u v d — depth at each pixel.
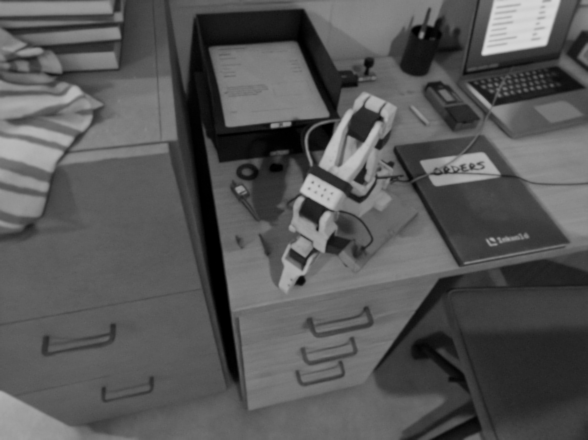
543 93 1.010
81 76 0.509
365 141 0.567
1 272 0.529
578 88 1.035
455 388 1.287
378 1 0.998
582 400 0.829
